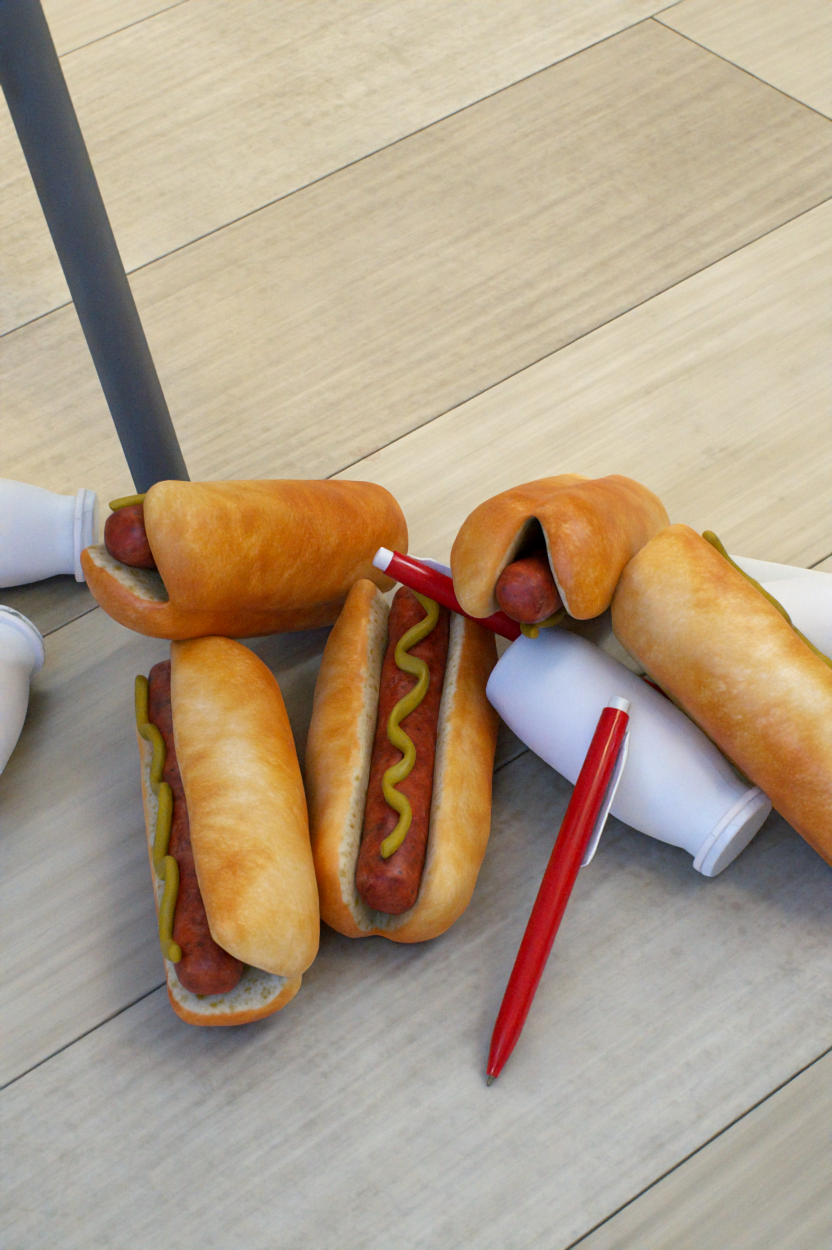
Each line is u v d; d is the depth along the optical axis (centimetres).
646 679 97.8
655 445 109.8
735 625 89.8
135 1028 89.2
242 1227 83.6
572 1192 84.3
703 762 91.8
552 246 119.7
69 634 102.5
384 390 112.7
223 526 90.7
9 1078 87.8
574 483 97.5
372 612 97.0
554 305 116.6
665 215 121.2
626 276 118.0
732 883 93.2
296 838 87.4
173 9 134.2
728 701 89.7
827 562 104.7
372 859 88.8
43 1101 87.1
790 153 124.5
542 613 90.3
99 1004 89.9
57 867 94.2
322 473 109.0
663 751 91.6
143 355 95.8
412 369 113.6
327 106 127.9
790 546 105.4
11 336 115.7
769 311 116.0
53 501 102.8
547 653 93.3
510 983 88.1
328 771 92.0
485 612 91.2
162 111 127.8
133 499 92.5
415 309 116.6
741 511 106.9
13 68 85.9
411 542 105.9
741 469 108.7
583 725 92.3
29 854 94.7
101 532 106.7
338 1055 88.2
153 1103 87.0
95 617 103.2
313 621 99.1
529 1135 85.9
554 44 131.4
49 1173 85.1
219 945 85.7
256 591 92.9
